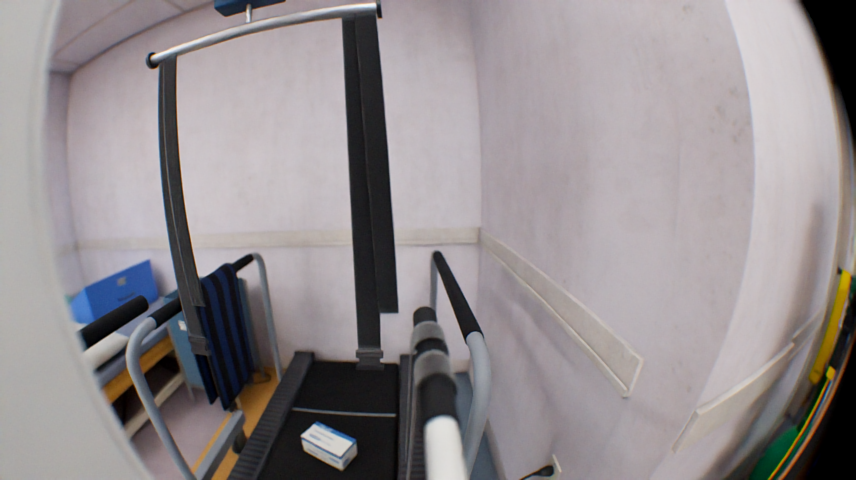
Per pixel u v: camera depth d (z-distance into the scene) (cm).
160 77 50.1
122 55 158.1
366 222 52.7
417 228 164.6
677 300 30.6
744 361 18.9
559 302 72.1
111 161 179.1
